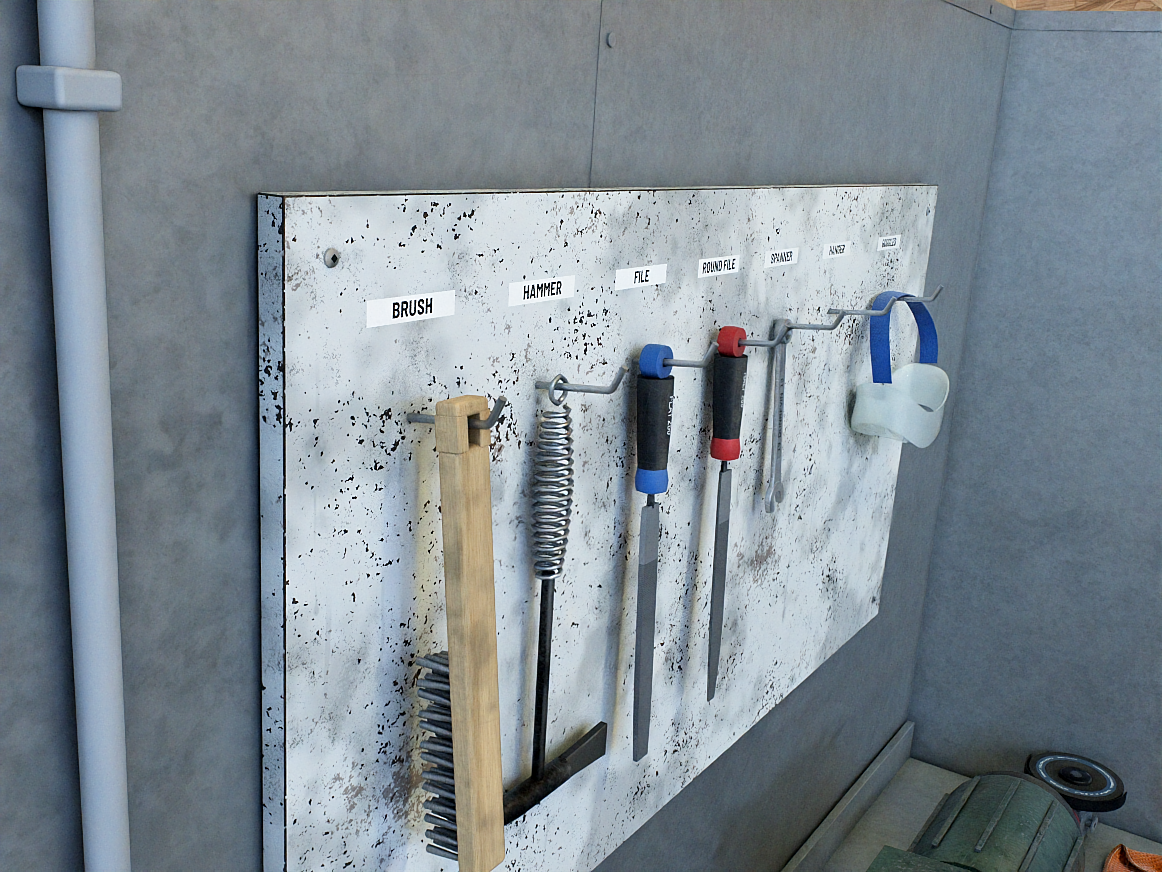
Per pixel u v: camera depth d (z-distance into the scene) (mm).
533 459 746
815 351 1124
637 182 827
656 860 1097
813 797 1483
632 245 797
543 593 758
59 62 429
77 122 437
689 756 1060
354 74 580
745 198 930
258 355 564
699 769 1087
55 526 489
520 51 687
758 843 1337
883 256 1236
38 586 488
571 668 843
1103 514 1603
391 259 598
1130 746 1642
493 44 665
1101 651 1639
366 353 596
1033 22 1535
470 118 661
